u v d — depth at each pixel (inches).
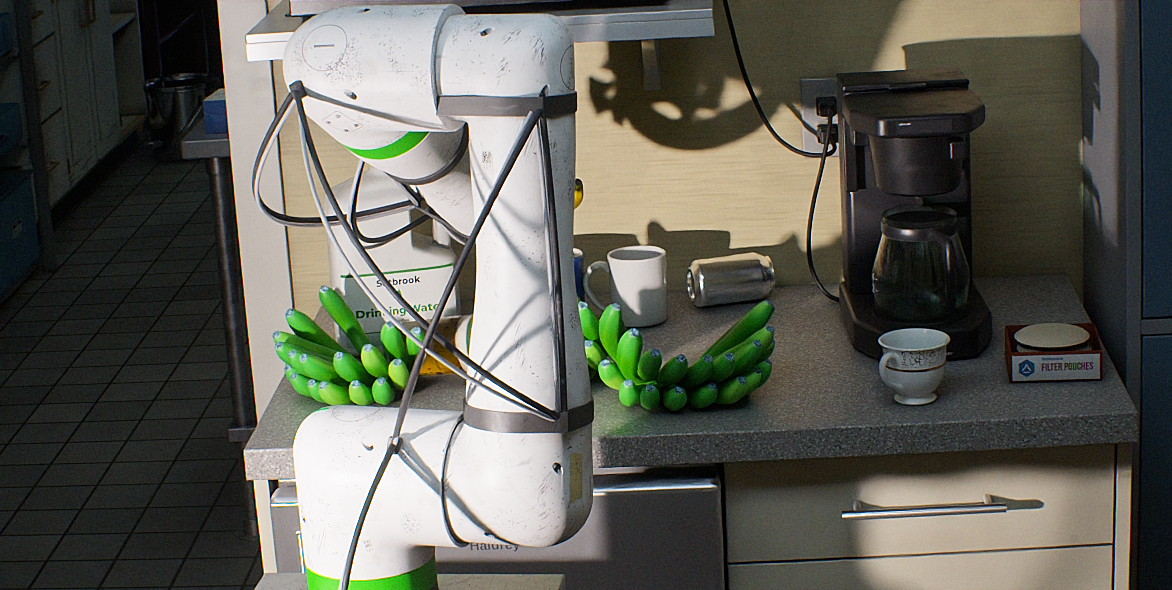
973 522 114.67
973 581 115.49
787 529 115.18
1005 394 114.86
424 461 92.77
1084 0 128.49
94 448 225.59
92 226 312.19
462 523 92.94
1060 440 111.70
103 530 204.38
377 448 93.56
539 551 114.37
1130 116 116.91
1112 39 119.70
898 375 113.45
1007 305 129.09
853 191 124.29
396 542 94.61
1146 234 118.47
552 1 116.12
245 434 198.42
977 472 113.97
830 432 112.10
